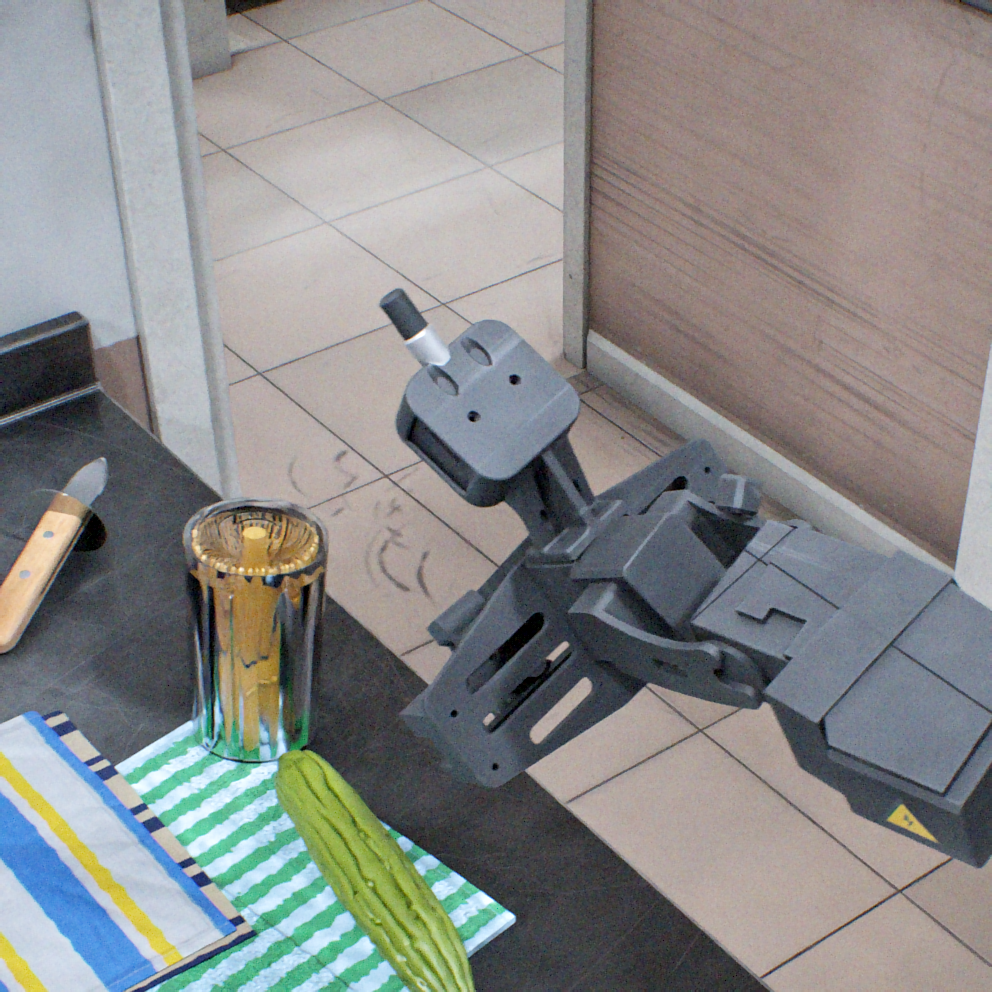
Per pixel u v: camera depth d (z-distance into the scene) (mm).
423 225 3398
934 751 571
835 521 2721
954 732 572
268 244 3345
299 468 2859
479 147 3617
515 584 714
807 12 2391
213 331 1381
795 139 2495
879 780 577
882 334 2511
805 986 2145
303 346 3105
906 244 2414
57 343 1284
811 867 2277
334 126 3676
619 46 2697
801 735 607
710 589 673
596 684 731
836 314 2564
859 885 2257
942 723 575
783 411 2729
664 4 2590
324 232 3377
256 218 3412
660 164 2728
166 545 1192
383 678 1103
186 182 1306
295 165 3559
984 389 2230
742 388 2781
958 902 2238
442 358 675
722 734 2444
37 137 1226
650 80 2674
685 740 2435
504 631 712
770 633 618
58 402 1304
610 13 2685
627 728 2451
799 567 626
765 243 2620
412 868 947
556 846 1007
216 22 3786
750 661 625
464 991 905
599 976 944
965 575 2379
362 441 2911
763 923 2213
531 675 734
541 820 1021
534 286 3248
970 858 581
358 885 935
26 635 1129
